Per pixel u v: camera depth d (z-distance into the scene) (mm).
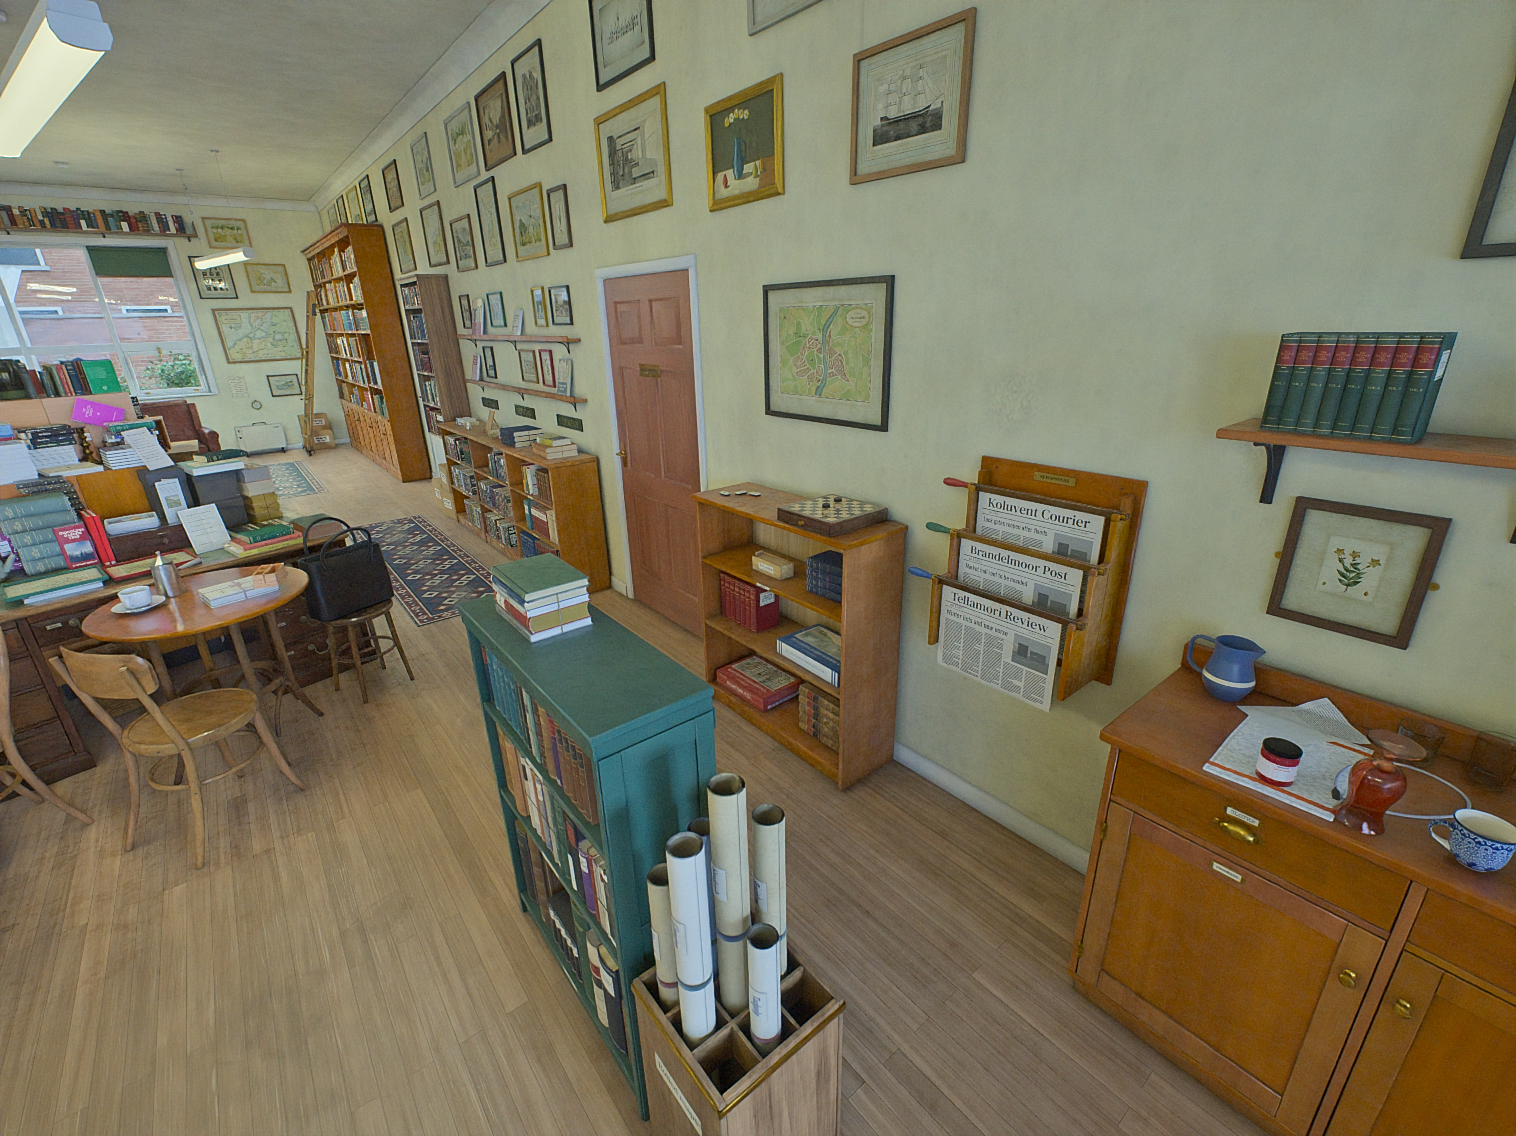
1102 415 1879
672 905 1189
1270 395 1434
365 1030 1833
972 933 2066
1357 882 1257
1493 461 1170
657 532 4123
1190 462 1735
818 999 1398
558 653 1526
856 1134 1570
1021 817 2422
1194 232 1611
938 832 2469
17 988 1978
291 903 2243
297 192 9179
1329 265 1437
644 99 3147
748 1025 1340
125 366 9227
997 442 2154
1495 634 1374
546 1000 1900
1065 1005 1846
